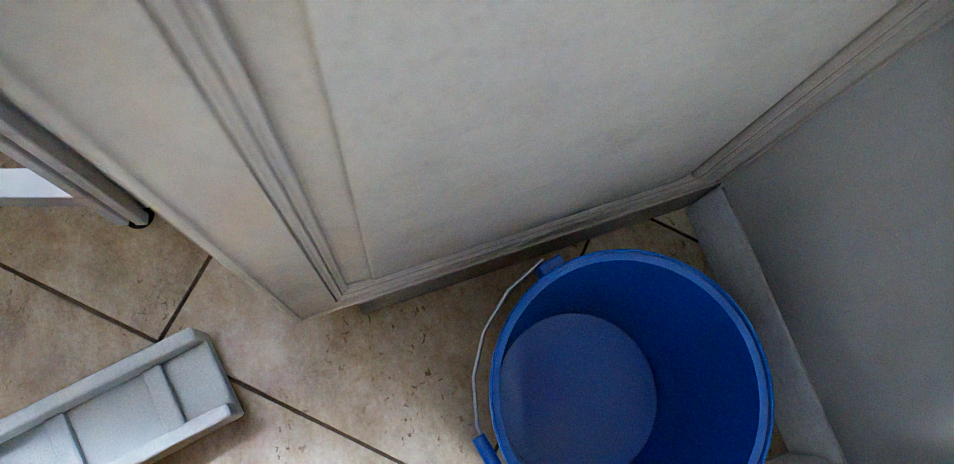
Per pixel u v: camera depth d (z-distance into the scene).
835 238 0.733
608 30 0.334
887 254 0.669
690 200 0.960
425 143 0.395
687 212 1.000
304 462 0.871
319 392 0.893
